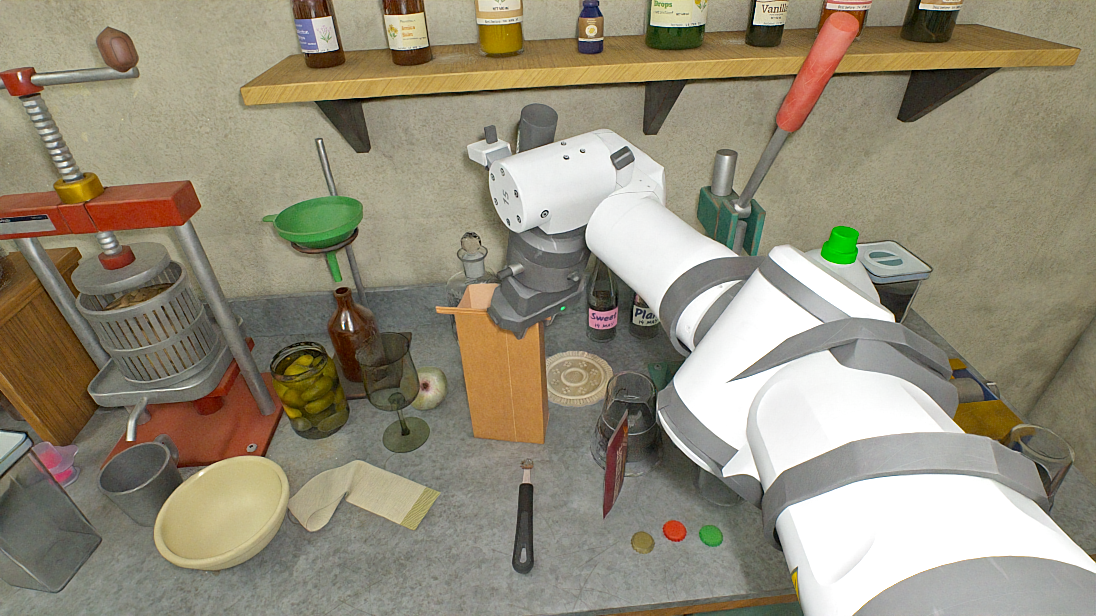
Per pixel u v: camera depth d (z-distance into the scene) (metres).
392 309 1.066
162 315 0.726
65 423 0.856
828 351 0.275
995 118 0.949
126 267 0.709
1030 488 0.177
